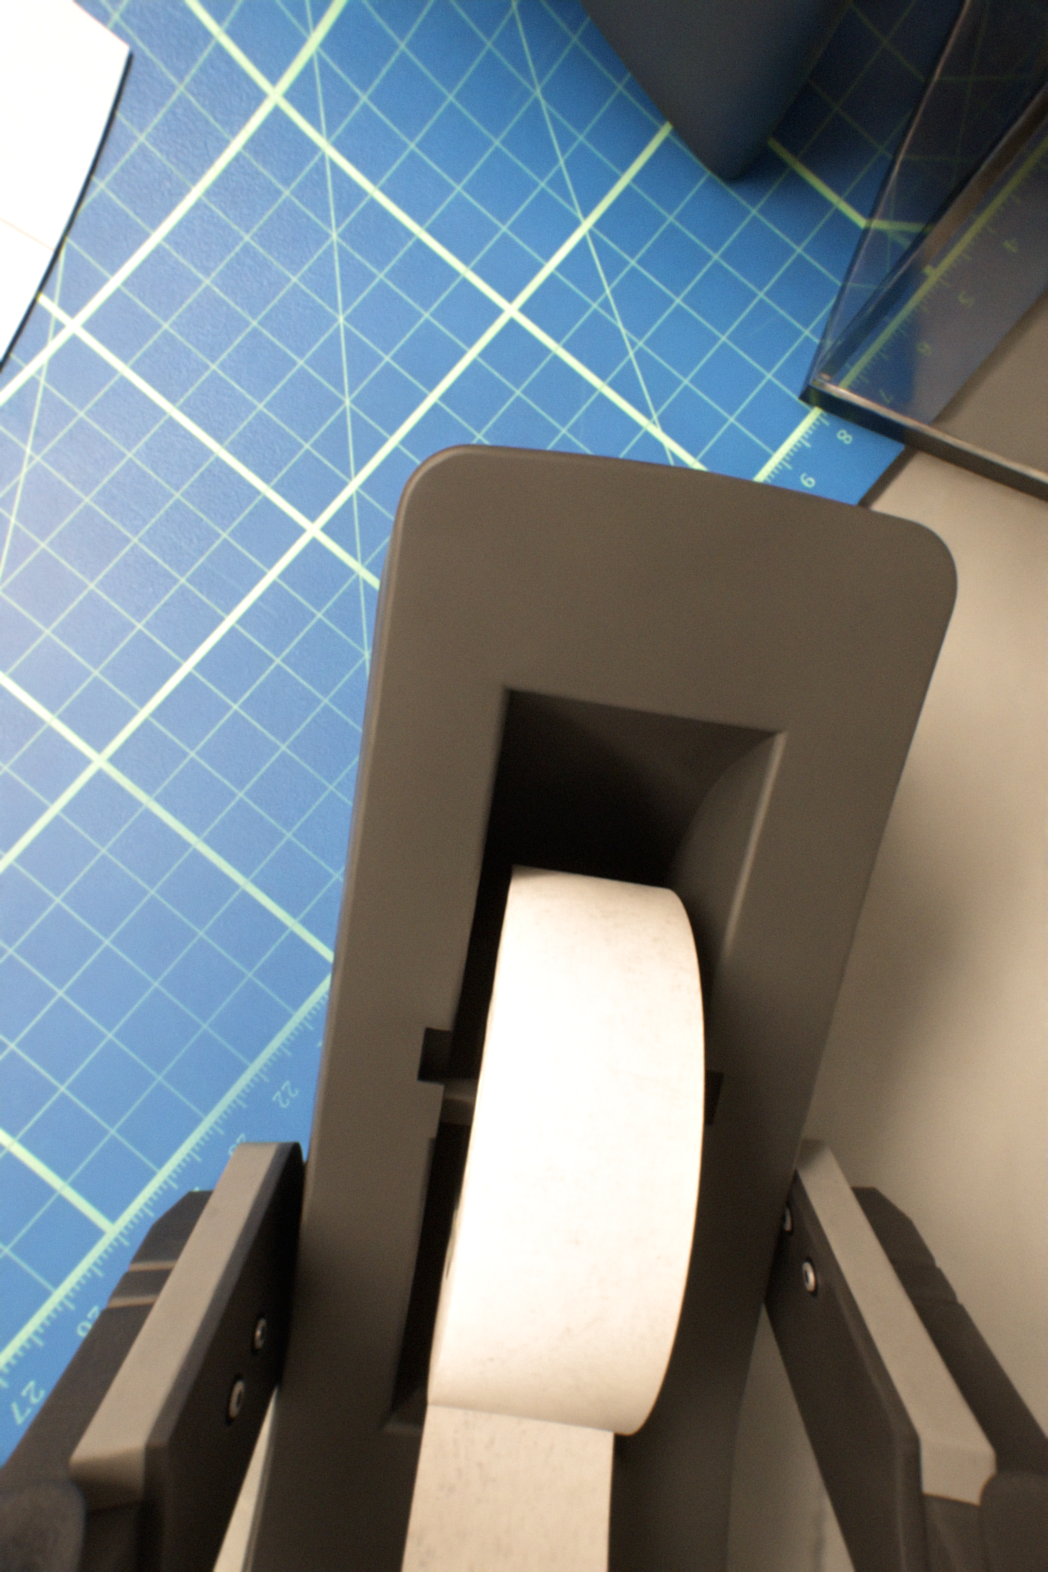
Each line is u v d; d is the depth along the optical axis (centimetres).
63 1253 13.0
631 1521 9.9
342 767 13.8
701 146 14.2
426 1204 12.2
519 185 14.8
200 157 14.6
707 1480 10.0
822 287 14.8
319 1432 9.8
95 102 14.5
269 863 13.6
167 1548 7.4
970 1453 7.1
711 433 14.5
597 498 7.5
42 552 13.9
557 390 14.5
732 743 8.9
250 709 13.8
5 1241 13.0
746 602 7.8
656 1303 7.3
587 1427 8.3
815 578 7.7
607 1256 7.2
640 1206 7.3
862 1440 7.9
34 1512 6.8
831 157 15.0
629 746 9.5
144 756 13.7
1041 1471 7.5
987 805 14.5
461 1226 7.6
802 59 12.5
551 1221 7.2
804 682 8.0
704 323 14.7
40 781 13.6
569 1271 7.2
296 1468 9.7
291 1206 10.4
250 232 14.5
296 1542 9.6
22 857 13.5
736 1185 9.5
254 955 13.5
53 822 13.6
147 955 13.4
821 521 7.5
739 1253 9.6
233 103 14.7
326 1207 9.4
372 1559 9.6
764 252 14.8
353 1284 9.6
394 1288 9.6
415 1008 9.0
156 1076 13.3
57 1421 7.8
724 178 14.9
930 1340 7.9
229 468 14.2
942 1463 7.2
